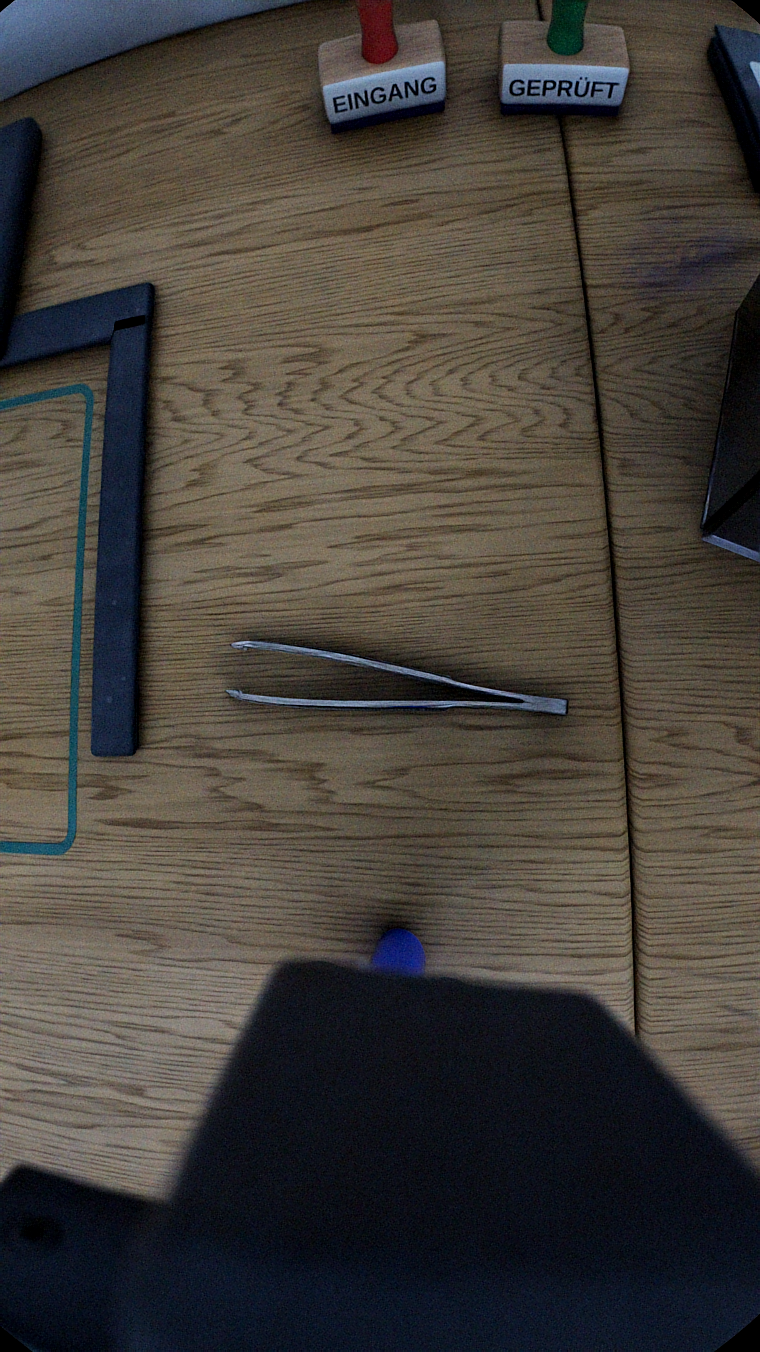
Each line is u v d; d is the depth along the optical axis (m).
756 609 0.186
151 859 0.204
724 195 0.203
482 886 0.188
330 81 0.207
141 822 0.206
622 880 0.183
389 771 0.196
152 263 0.233
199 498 0.217
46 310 0.230
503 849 0.189
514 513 0.200
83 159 0.246
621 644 0.192
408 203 0.220
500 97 0.212
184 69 0.245
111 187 0.241
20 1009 0.205
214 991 0.196
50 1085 0.200
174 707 0.209
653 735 0.186
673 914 0.179
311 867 0.196
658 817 0.183
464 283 0.212
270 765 0.202
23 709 0.218
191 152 0.237
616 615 0.195
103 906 0.205
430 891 0.190
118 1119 0.195
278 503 0.212
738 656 0.185
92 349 0.232
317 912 0.194
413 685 0.199
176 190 0.236
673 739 0.185
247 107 0.236
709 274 0.200
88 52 0.247
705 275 0.200
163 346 0.227
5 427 0.234
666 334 0.200
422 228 0.217
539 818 0.188
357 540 0.207
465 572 0.200
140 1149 0.193
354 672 0.202
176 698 0.210
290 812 0.199
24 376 0.235
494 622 0.197
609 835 0.185
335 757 0.199
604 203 0.209
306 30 0.238
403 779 0.196
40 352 0.228
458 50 0.226
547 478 0.200
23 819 0.213
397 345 0.213
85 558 0.221
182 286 0.229
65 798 0.211
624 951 0.180
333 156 0.227
